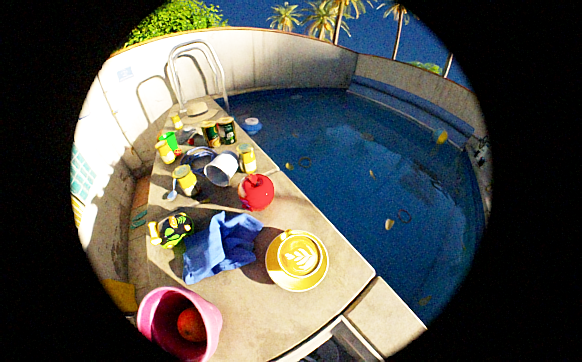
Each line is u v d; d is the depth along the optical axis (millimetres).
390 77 2112
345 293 238
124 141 1220
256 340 168
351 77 2502
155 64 969
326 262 279
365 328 173
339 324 196
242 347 154
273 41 1538
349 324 186
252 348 154
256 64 1681
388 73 2100
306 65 2079
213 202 410
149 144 1497
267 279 266
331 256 305
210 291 233
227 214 383
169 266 255
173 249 289
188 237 312
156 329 101
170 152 519
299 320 202
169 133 565
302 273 229
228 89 1729
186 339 117
